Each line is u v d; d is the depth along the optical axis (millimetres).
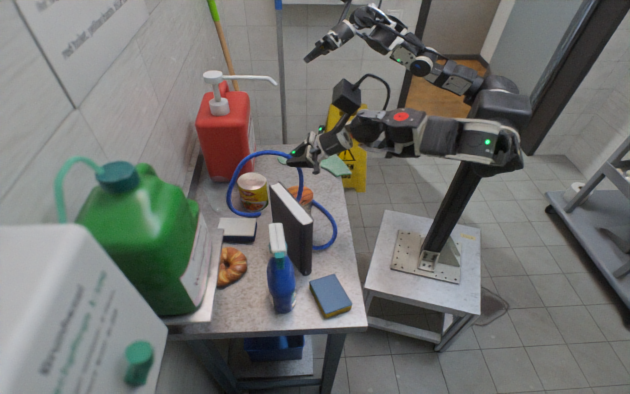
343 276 881
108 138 611
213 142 976
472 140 618
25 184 415
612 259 1815
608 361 1594
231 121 936
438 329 1687
